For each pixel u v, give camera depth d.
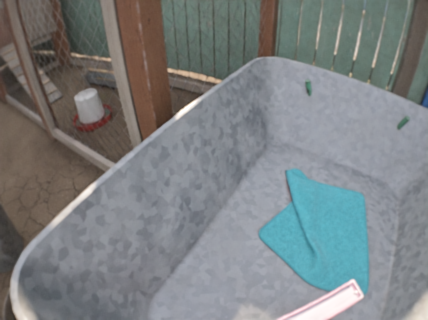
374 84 1.129
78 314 0.271
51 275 0.270
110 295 0.343
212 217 0.543
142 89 0.561
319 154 0.696
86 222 0.321
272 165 0.669
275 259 0.474
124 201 0.372
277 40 1.306
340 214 0.540
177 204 0.461
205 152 0.515
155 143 0.415
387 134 0.579
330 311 0.237
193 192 0.493
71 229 0.303
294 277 0.442
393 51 0.961
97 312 0.303
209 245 0.503
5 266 0.680
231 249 0.495
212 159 0.533
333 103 0.639
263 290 0.428
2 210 0.690
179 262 0.470
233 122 0.587
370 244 0.477
